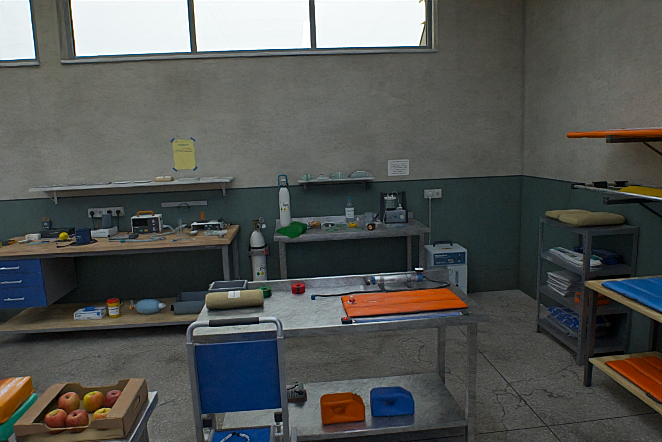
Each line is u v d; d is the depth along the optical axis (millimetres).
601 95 3376
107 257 4447
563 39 3809
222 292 2388
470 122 4542
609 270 3099
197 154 4364
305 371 3302
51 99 4167
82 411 1401
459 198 4658
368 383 2716
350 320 2128
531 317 4101
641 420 2528
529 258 4614
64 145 4243
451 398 2515
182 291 4566
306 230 4177
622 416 2578
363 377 3183
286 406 1850
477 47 4429
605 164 3380
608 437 2404
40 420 1446
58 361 3575
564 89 3845
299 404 2522
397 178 4569
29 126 4188
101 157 4291
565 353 3386
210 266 4549
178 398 2993
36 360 3600
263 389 1859
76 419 1370
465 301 2360
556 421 2574
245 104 4329
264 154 4419
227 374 1835
